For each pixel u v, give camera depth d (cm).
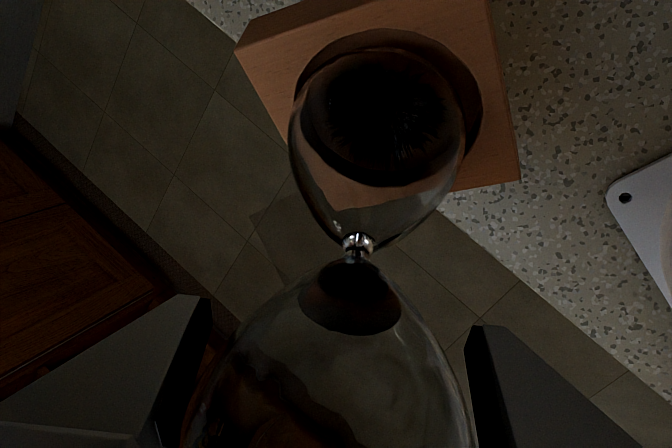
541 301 119.3
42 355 125.7
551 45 23.5
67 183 176.6
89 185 172.2
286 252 146.1
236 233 151.6
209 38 136.0
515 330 124.1
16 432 6.9
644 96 22.6
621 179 23.6
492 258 121.2
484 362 9.1
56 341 127.8
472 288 125.5
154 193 160.8
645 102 22.7
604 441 7.7
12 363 118.4
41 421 7.3
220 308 163.5
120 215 170.2
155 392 7.9
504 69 24.7
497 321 125.3
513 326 124.0
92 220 172.0
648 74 22.3
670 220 21.7
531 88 24.4
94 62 155.3
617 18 22.2
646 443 118.7
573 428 7.9
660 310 24.9
